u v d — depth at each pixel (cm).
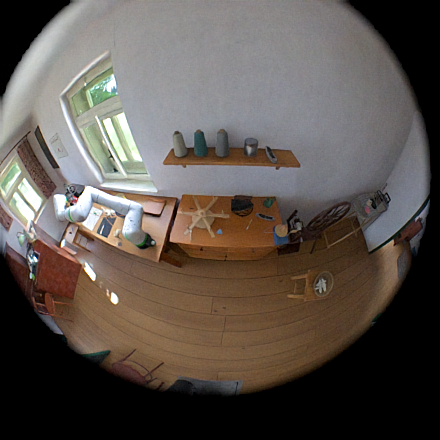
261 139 69.6
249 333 56.9
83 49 24.3
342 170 72.9
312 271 70.6
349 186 83.8
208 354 36.9
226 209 98.3
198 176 96.0
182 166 86.2
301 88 44.4
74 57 25.2
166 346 42.1
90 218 97.0
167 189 111.6
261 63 41.0
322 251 111.5
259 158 65.6
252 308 82.3
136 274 114.6
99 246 135.7
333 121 50.2
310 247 122.2
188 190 109.0
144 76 48.7
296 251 118.7
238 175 91.1
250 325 65.4
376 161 53.3
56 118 58.0
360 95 29.5
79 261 104.5
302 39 25.0
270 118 60.0
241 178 92.9
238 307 86.0
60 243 109.6
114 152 100.1
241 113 60.8
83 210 53.0
